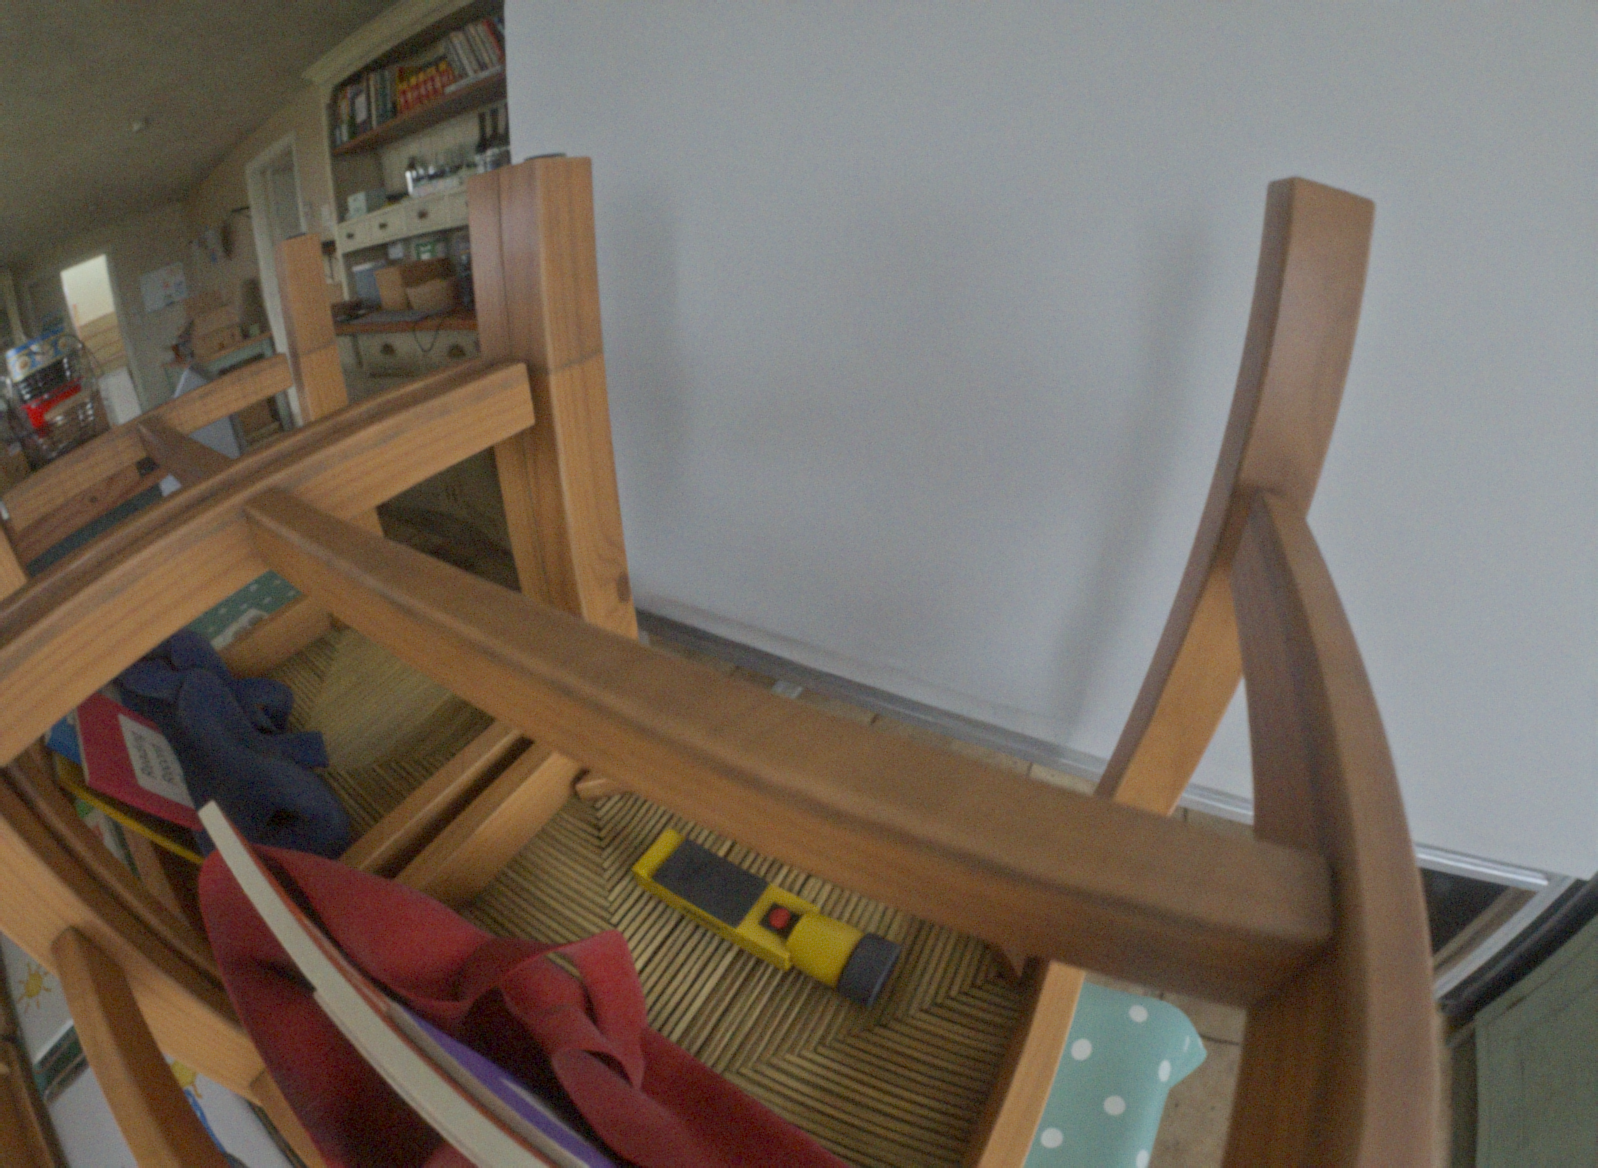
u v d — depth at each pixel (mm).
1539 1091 309
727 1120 236
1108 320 360
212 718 357
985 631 525
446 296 1967
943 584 522
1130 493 409
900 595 548
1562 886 302
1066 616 481
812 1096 282
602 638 133
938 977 341
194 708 350
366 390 2123
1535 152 143
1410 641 335
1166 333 345
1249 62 229
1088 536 441
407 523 2547
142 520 190
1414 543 309
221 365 3273
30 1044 170
